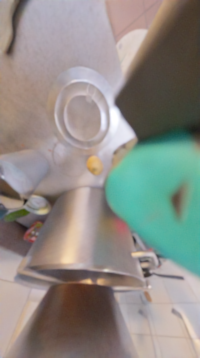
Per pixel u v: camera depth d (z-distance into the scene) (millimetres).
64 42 141
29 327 130
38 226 374
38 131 210
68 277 301
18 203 169
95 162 204
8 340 291
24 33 137
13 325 310
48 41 140
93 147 226
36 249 170
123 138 216
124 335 132
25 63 153
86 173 271
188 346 638
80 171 267
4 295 318
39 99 179
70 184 294
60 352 102
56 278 157
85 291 153
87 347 106
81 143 222
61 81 163
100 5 124
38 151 236
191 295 774
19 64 154
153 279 935
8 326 301
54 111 187
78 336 112
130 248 192
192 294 775
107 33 136
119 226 213
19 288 355
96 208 224
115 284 275
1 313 299
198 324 676
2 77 163
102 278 302
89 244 156
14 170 150
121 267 147
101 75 160
